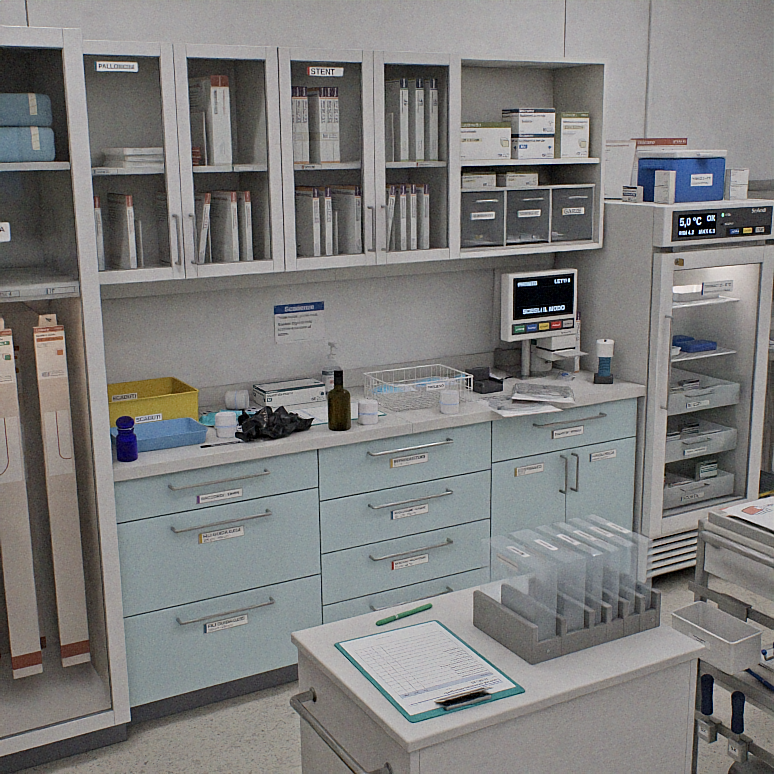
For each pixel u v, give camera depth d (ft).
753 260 14.026
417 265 13.880
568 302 14.040
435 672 6.332
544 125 13.428
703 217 13.406
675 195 13.682
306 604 11.903
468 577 12.972
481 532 12.940
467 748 5.882
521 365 14.343
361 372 13.885
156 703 11.477
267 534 11.493
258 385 13.022
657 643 6.692
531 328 13.800
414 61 12.101
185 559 11.072
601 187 13.857
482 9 13.841
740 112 16.420
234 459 11.047
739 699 8.403
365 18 13.057
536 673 6.332
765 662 9.145
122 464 10.592
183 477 10.890
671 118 15.761
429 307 14.298
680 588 14.702
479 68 13.825
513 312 13.630
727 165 16.494
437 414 12.400
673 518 14.196
